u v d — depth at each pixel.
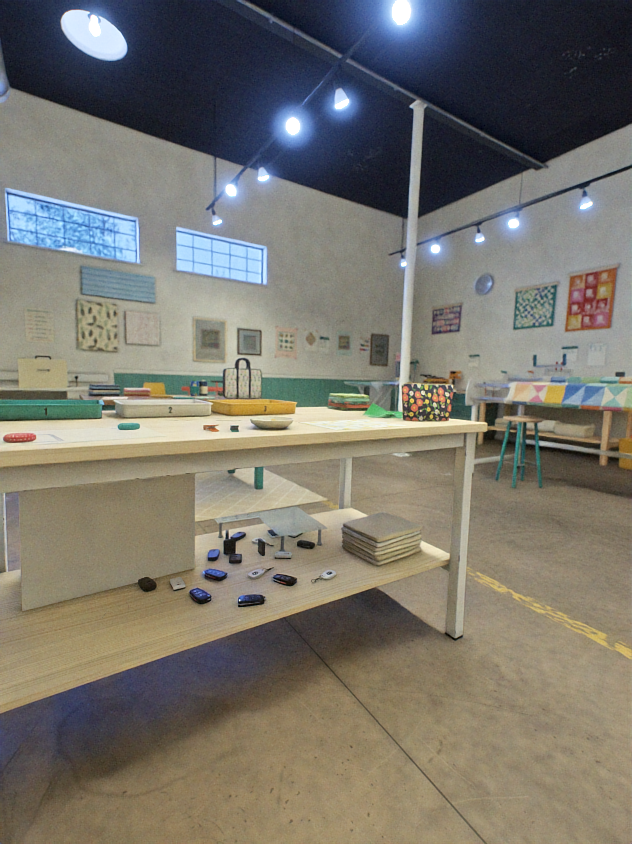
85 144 5.274
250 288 6.620
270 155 6.045
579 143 5.612
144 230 5.720
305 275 7.133
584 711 1.199
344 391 7.817
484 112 5.000
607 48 4.071
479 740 1.088
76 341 5.416
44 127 5.044
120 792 0.934
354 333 7.821
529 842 0.860
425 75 4.427
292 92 4.727
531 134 5.421
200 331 6.247
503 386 3.759
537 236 6.187
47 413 1.163
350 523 1.556
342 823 0.880
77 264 5.343
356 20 3.790
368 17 3.757
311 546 1.550
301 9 3.697
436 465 4.577
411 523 1.571
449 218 7.533
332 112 5.052
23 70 4.573
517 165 6.176
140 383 5.870
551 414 6.075
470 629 1.562
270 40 4.031
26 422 1.100
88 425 1.071
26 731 1.085
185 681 1.261
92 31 2.901
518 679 1.312
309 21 3.813
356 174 6.525
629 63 4.255
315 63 4.297
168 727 1.099
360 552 1.492
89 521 1.185
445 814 0.905
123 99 4.955
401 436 1.213
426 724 1.130
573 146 5.682
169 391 6.093
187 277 6.083
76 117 5.202
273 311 6.875
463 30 3.875
